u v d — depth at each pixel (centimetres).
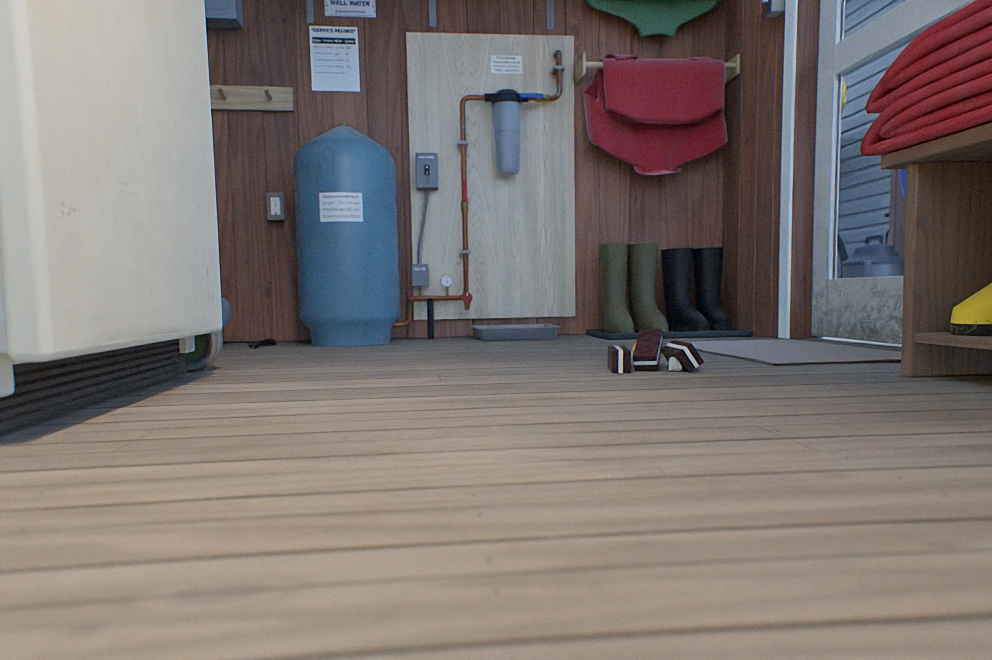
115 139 102.6
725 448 75.3
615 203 282.3
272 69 264.9
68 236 88.3
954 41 118.5
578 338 259.3
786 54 234.3
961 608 37.7
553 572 42.7
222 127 264.5
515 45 271.8
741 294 272.3
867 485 60.7
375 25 267.6
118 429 93.1
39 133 82.7
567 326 284.1
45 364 97.2
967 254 131.2
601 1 268.4
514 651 33.4
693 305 288.8
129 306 105.4
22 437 89.3
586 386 126.4
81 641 35.6
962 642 34.1
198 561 45.8
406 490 61.1
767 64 249.2
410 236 274.6
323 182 231.4
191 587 41.7
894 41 194.6
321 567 44.2
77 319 89.9
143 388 135.6
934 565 43.3
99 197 96.9
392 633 35.4
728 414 95.7
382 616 37.3
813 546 46.5
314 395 121.2
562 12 274.6
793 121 231.9
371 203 235.6
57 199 86.1
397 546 47.5
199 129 140.8
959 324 121.9
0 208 81.6
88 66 95.3
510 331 254.9
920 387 118.6
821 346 198.3
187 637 35.6
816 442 77.6
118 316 101.6
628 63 261.9
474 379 139.7
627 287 285.3
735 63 270.9
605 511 54.3
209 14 252.3
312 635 35.4
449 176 272.7
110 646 35.0
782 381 128.9
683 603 38.3
